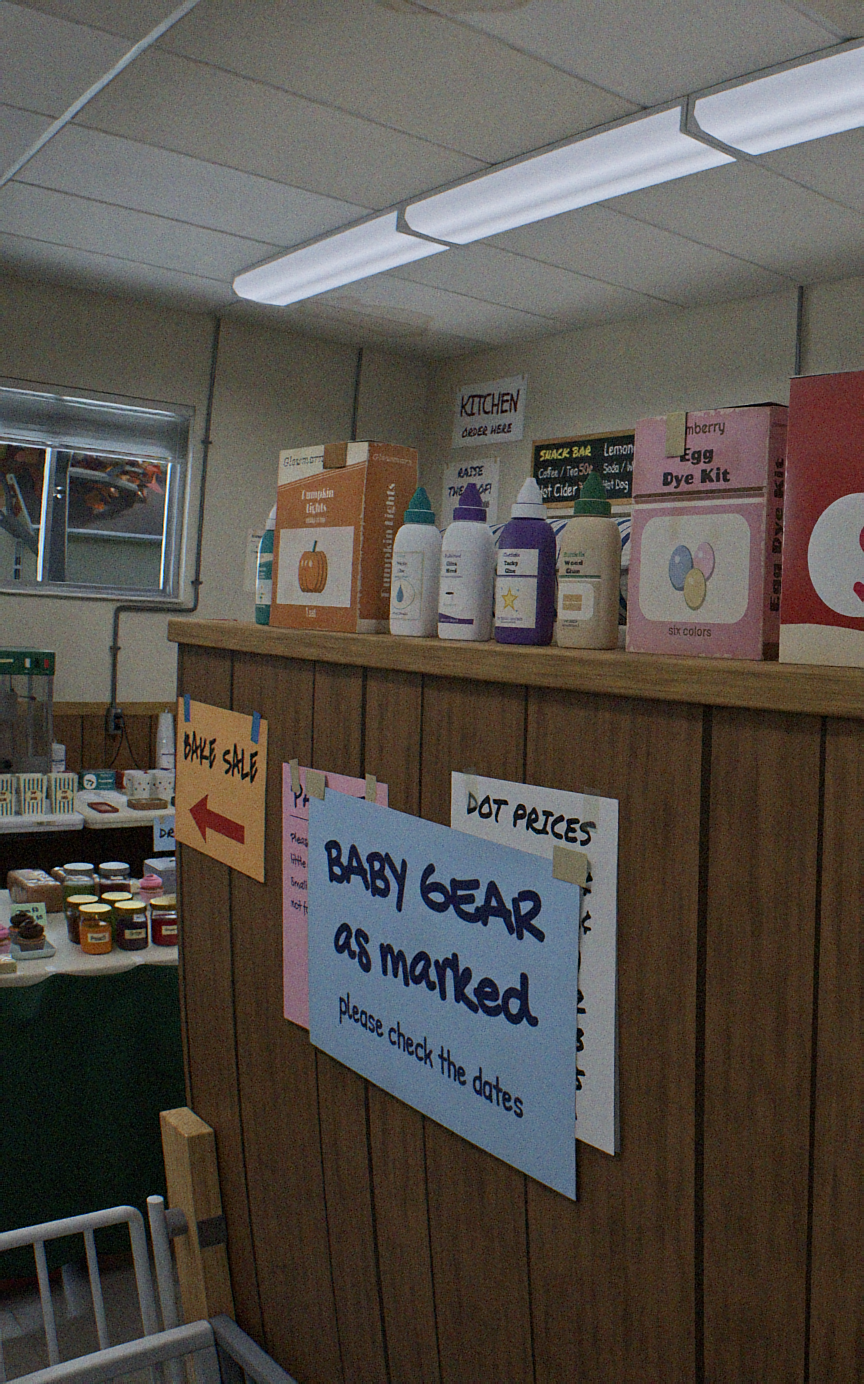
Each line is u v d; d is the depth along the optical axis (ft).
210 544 15.527
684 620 2.934
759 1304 2.448
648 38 7.816
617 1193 2.736
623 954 2.770
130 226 11.472
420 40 7.749
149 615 14.745
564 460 16.287
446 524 17.931
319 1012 3.594
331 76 8.248
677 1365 2.584
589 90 8.653
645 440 3.076
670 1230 2.623
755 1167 2.483
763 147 9.059
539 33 7.712
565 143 9.553
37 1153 6.276
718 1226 2.535
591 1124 2.780
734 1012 2.551
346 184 10.548
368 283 13.962
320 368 17.006
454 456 17.956
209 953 4.162
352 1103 3.488
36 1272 6.144
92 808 12.165
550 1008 2.894
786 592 2.645
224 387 15.712
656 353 15.402
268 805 3.887
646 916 2.732
